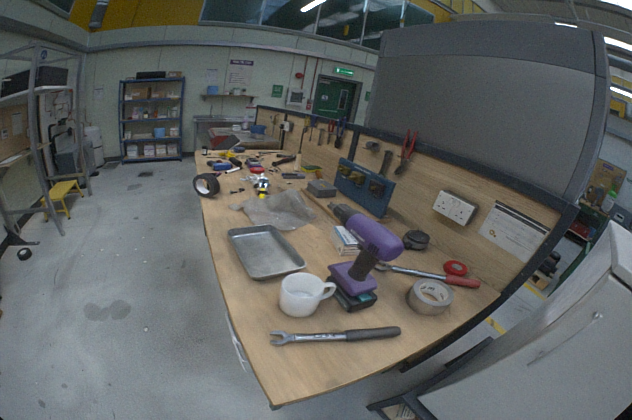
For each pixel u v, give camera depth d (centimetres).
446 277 60.5
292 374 32.9
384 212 91.6
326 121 144.1
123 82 277.7
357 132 119.5
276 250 69.2
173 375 79.6
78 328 84.0
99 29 208.7
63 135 232.8
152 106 348.4
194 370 86.3
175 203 252.7
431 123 82.1
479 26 49.3
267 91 419.6
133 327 101.4
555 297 46.1
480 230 68.4
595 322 15.1
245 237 73.3
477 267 69.1
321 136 153.8
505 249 59.9
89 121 305.3
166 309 121.9
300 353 37.9
